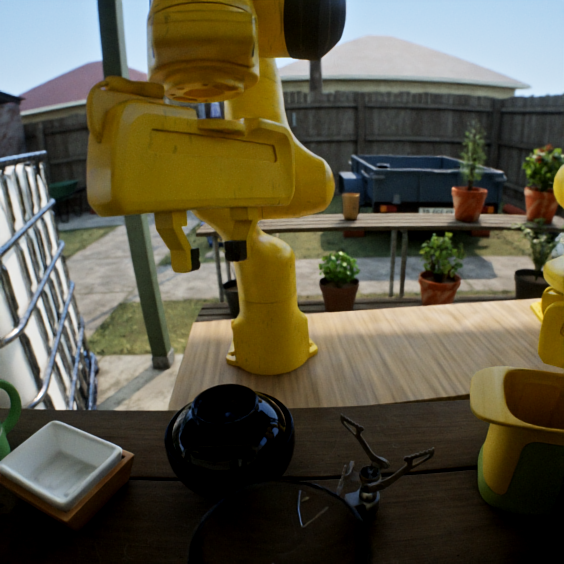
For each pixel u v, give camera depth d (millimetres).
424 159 5284
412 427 483
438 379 755
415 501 385
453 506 376
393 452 447
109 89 231
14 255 1136
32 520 359
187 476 338
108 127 230
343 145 6702
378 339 898
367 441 465
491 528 349
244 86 317
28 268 1196
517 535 339
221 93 310
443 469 421
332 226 1727
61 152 6563
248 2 266
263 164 350
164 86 285
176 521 369
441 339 890
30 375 1105
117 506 383
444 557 327
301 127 6557
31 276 1294
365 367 800
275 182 367
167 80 278
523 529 343
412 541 344
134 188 245
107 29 1476
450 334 909
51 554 326
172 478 420
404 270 1817
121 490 402
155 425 497
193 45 223
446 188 3730
